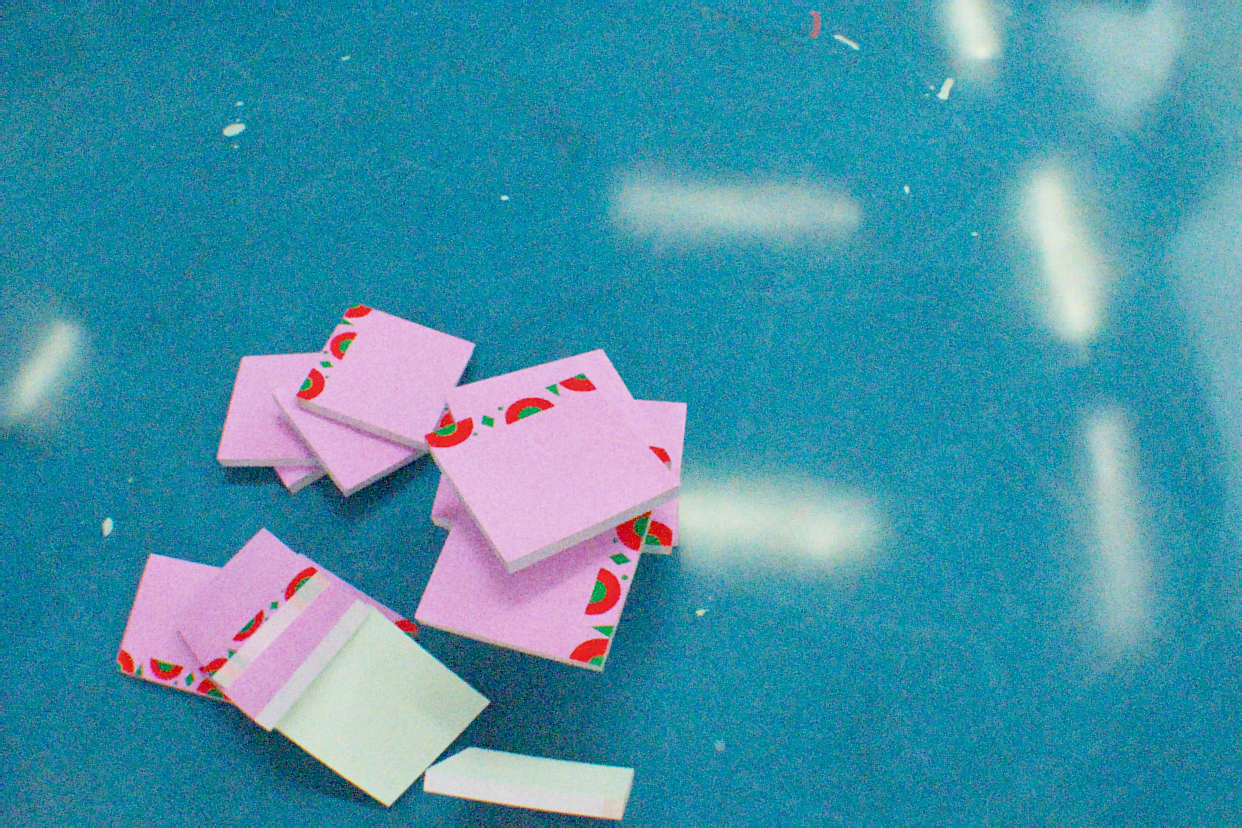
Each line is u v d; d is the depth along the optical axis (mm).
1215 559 418
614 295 535
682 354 508
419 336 486
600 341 515
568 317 526
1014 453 465
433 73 686
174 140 656
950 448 468
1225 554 419
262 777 365
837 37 712
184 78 717
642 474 348
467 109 652
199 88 702
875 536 439
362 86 681
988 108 653
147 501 455
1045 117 650
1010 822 345
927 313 524
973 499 449
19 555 431
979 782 359
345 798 361
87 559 431
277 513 451
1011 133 634
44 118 706
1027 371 497
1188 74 716
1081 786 351
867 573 427
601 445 358
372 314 485
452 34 724
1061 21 757
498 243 563
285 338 522
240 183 613
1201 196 599
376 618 363
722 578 428
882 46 705
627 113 643
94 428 484
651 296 534
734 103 649
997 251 556
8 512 448
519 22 732
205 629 373
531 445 357
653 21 727
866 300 530
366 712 355
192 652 393
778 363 503
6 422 488
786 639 408
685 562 434
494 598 337
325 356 460
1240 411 476
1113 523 436
